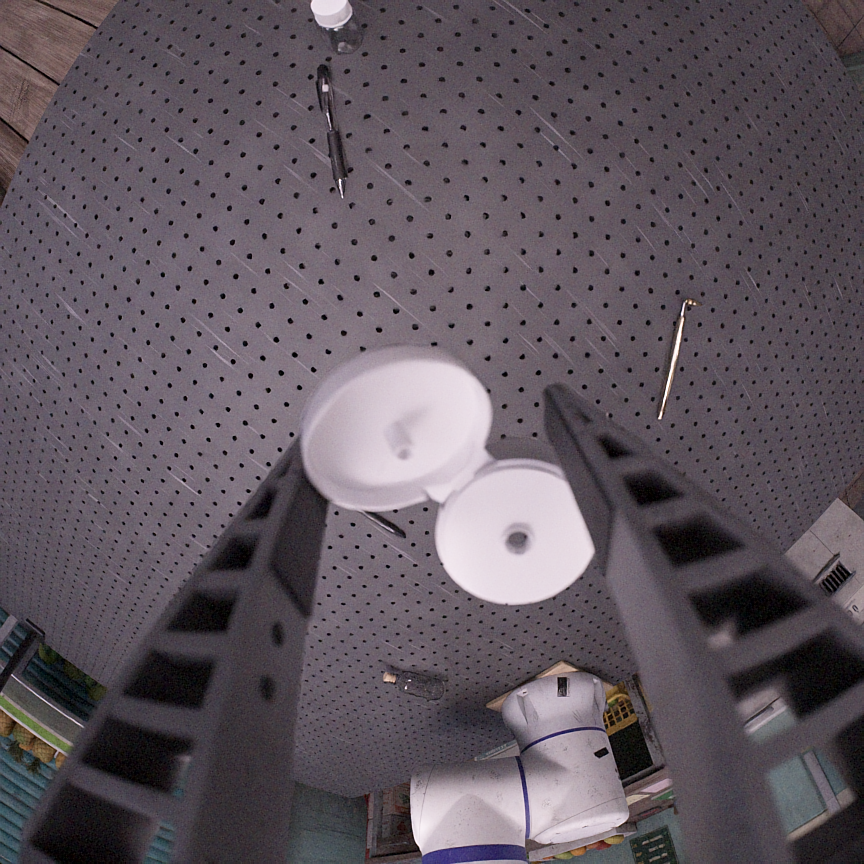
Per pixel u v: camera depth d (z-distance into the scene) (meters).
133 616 0.606
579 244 0.386
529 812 0.455
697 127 0.325
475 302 0.411
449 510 0.103
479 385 0.084
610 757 0.525
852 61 0.595
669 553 0.059
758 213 0.361
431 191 0.364
